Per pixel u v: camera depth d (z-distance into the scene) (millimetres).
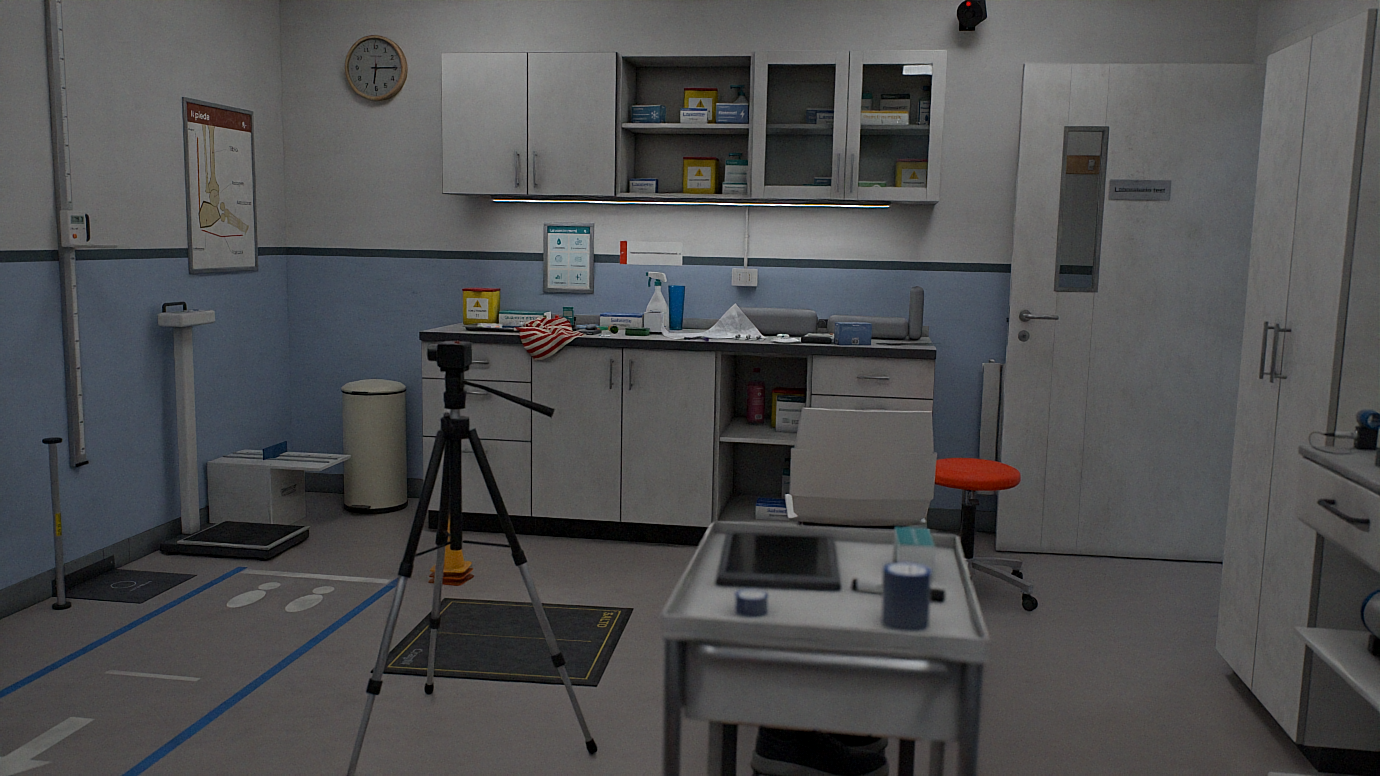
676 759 1491
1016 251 4656
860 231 5077
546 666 3437
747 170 4963
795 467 3386
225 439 5068
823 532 1918
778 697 1475
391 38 5305
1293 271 3008
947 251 5028
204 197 4821
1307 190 2934
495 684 3308
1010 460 4773
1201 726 3119
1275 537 3057
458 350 2737
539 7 5175
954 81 4928
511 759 2840
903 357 4508
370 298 5492
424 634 3687
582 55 4833
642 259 5250
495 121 4932
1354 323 2707
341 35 5342
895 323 4863
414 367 5503
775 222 5132
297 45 5383
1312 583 2803
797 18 4999
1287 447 2998
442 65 4936
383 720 3050
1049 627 3896
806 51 4683
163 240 4563
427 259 5420
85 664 3394
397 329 5491
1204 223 4550
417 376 5507
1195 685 3409
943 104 4624
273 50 5335
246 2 5090
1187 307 4602
